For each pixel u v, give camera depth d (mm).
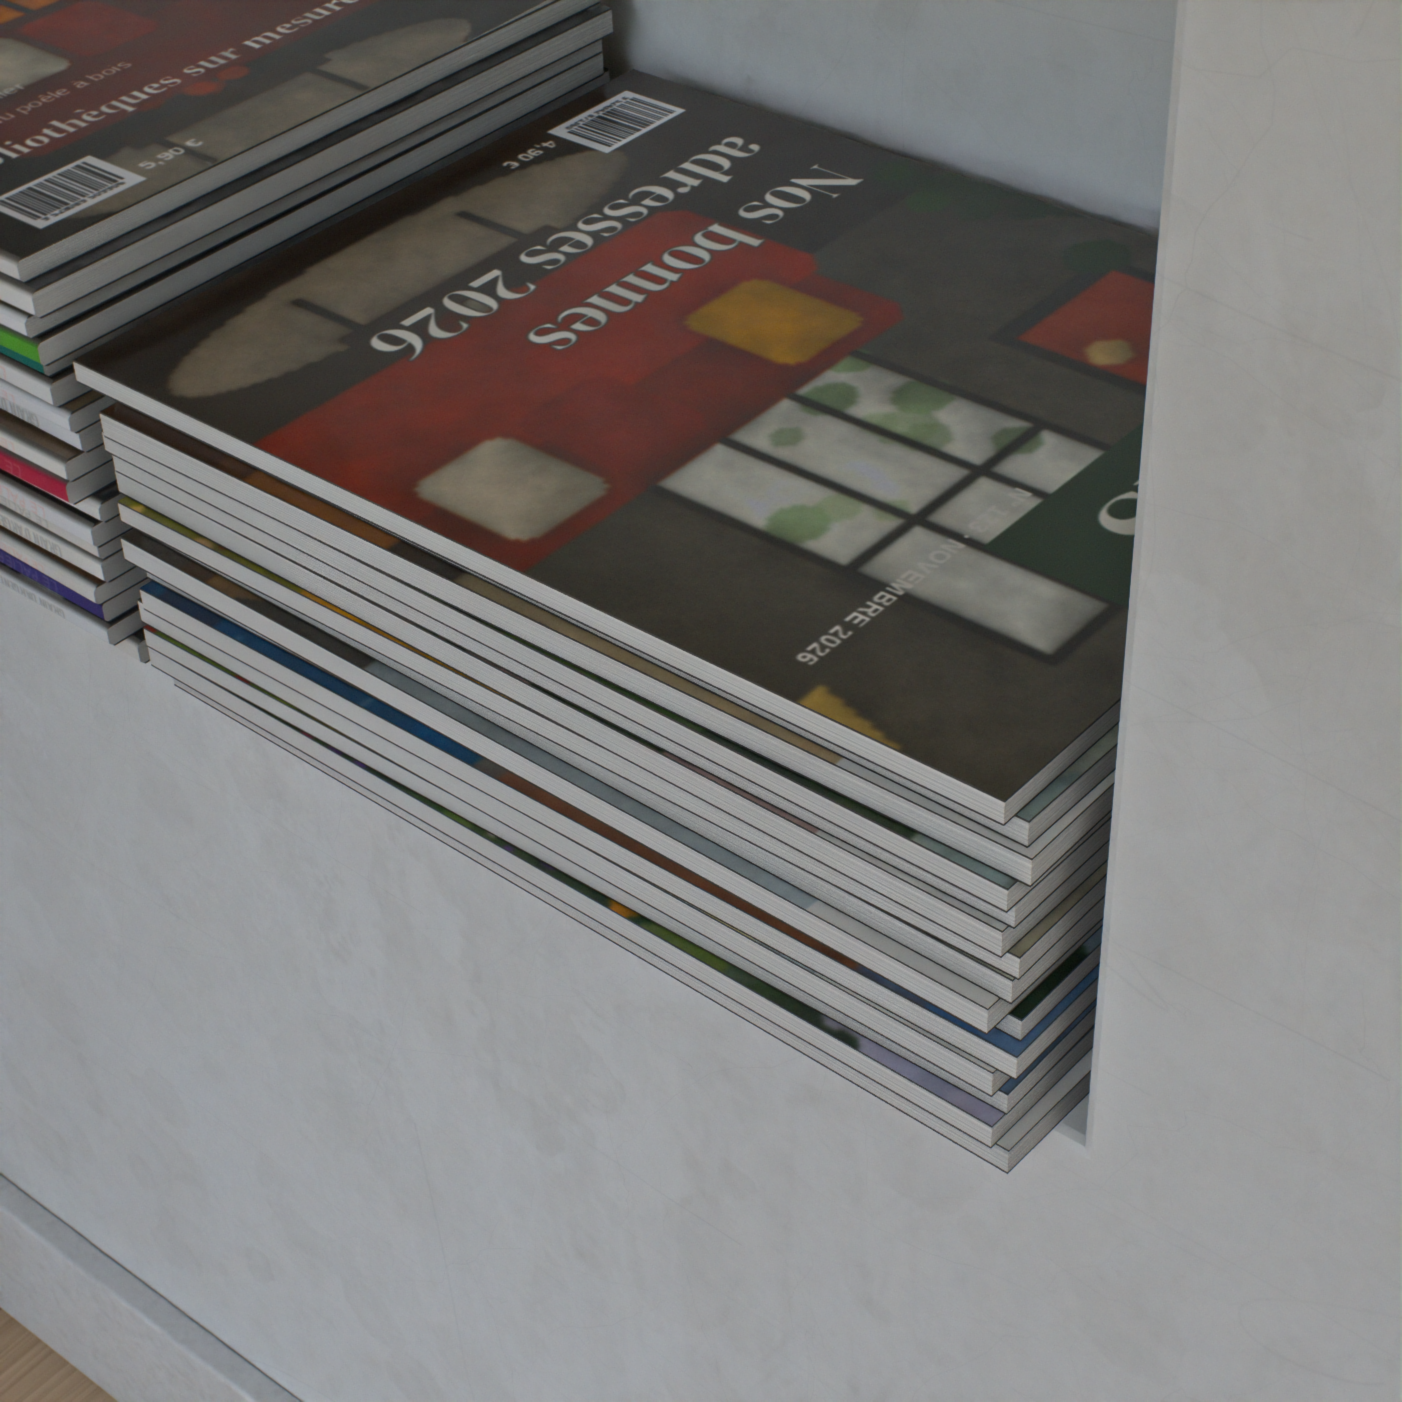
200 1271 942
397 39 725
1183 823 494
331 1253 857
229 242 678
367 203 718
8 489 699
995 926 518
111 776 789
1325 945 485
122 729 769
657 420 609
